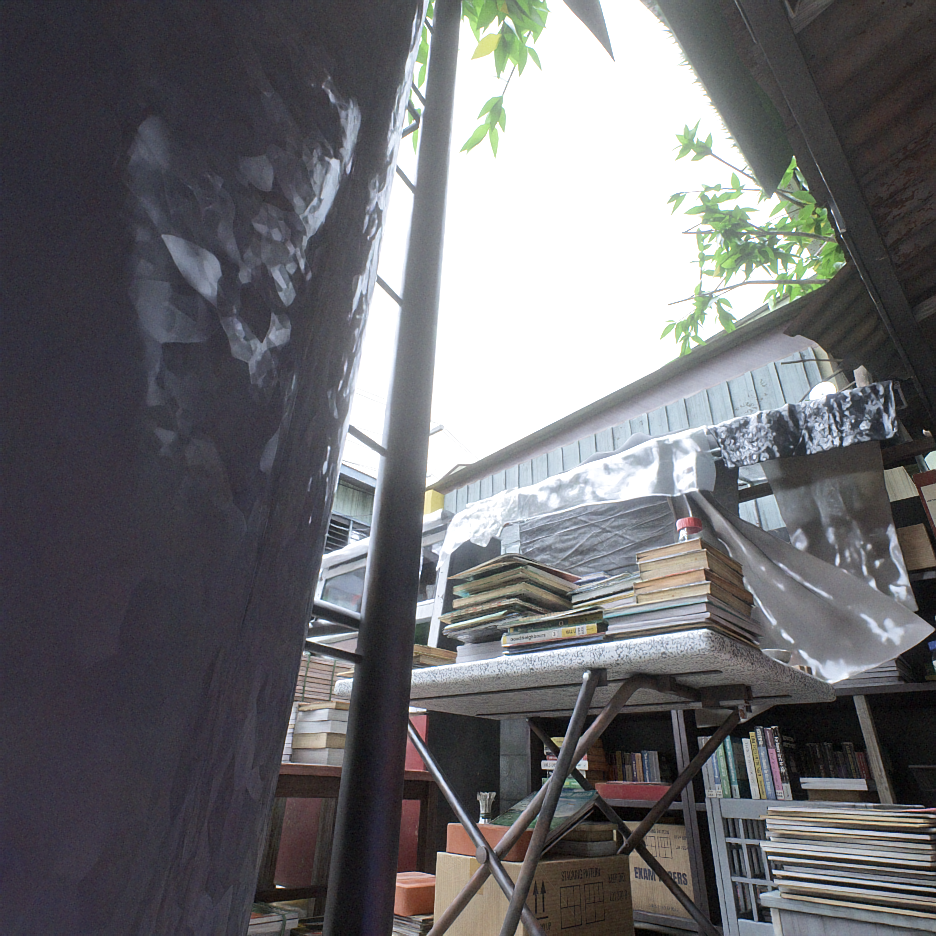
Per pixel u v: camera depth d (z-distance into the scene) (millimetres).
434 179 290
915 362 1585
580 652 1210
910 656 2068
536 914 1256
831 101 1129
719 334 7177
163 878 105
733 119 1091
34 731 89
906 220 1367
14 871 84
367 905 151
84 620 98
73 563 98
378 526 203
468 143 3600
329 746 1837
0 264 99
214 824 114
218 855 113
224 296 143
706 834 1975
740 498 2265
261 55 174
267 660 132
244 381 142
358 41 239
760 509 2882
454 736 2420
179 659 113
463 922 1318
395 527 201
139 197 127
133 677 105
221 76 157
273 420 149
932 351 1727
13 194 103
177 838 108
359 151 216
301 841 2596
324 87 203
